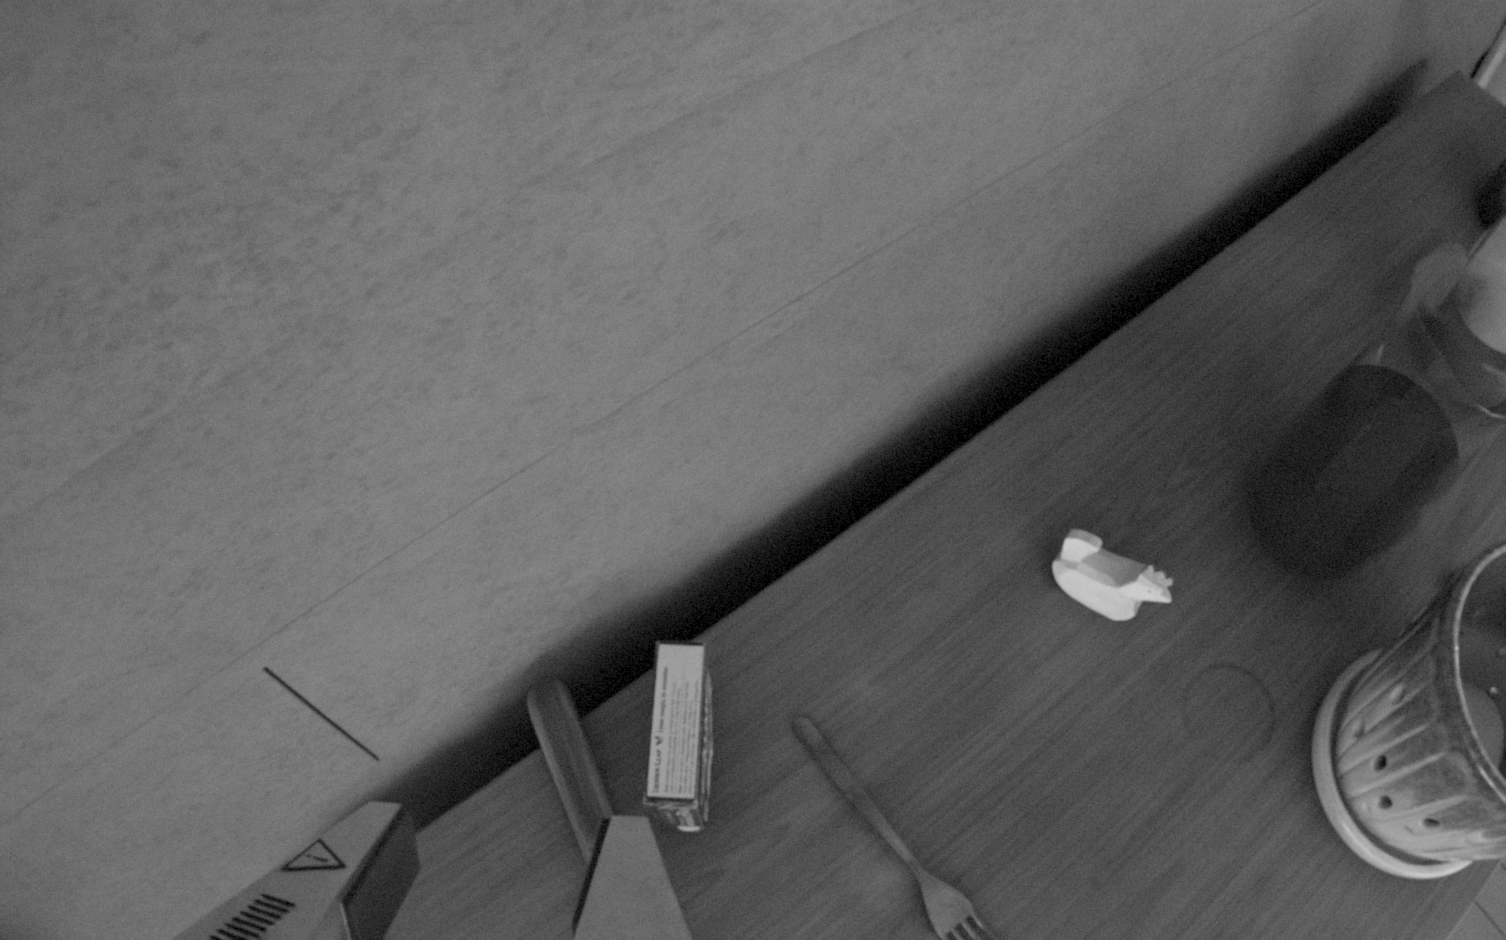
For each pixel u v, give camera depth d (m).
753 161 0.369
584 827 0.515
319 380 0.303
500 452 0.388
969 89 0.423
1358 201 0.794
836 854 0.529
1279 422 0.674
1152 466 0.654
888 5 0.338
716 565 0.634
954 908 0.509
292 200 0.242
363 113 0.239
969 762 0.555
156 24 0.185
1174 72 0.535
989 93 0.435
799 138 0.376
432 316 0.318
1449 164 0.830
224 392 0.279
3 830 0.321
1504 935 1.223
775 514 0.640
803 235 0.421
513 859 0.523
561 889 0.516
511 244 0.320
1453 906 0.502
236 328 0.256
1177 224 0.759
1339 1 0.622
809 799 0.544
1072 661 0.586
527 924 0.505
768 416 0.528
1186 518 0.635
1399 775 0.452
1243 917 0.507
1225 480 0.650
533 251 0.329
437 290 0.312
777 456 0.565
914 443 0.707
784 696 0.574
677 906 0.152
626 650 0.634
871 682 0.579
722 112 0.341
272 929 0.137
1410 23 0.794
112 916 0.428
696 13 0.288
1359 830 0.508
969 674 0.582
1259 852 0.526
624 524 0.508
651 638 0.646
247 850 0.475
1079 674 0.582
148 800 0.392
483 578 0.458
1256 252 0.756
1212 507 0.639
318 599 0.372
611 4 0.267
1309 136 0.838
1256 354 0.704
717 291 0.410
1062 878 0.522
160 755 0.380
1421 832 0.451
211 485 0.298
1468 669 0.535
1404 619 0.598
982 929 0.508
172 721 0.356
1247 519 0.635
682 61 0.299
